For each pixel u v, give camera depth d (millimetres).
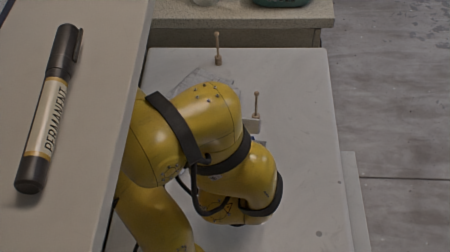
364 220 977
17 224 265
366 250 937
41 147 279
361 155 2067
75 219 265
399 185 1969
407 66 2389
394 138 2117
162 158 507
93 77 334
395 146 2090
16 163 290
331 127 1109
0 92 328
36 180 267
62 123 309
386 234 1838
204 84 554
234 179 633
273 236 944
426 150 2072
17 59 347
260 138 1097
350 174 1046
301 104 1157
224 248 933
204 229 959
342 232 945
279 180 699
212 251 930
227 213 714
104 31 364
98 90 326
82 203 271
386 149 2082
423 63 2397
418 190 1952
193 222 970
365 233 959
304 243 933
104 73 336
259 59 1261
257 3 1312
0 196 276
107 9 380
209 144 559
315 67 1234
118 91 324
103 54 348
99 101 319
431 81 2320
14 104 320
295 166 1045
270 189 655
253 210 683
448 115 2186
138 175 509
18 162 291
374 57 2439
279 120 1128
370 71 2379
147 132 511
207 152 579
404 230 1846
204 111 530
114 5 383
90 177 282
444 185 1963
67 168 286
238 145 597
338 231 946
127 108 321
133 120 522
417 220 1870
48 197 275
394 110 2217
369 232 1845
